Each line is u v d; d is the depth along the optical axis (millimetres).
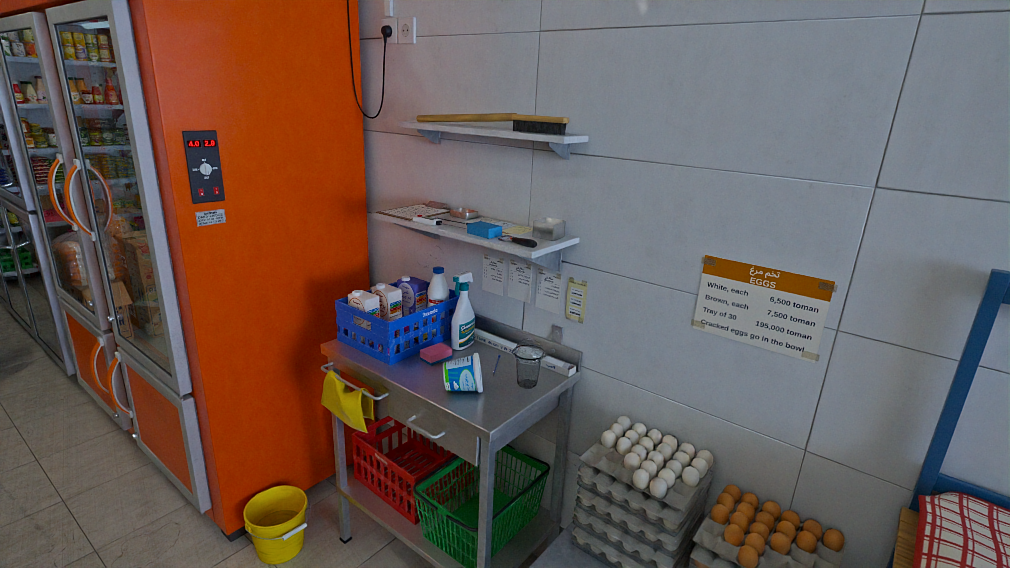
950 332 1127
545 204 1694
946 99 1048
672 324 1518
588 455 1510
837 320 1255
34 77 2452
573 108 1556
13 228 3142
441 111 1878
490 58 1698
